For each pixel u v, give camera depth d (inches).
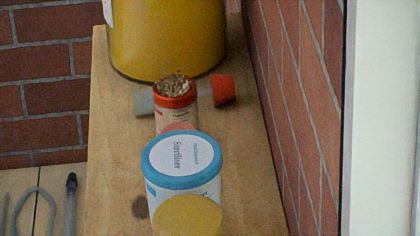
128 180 45.09
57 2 76.72
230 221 42.29
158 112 45.73
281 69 40.61
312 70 32.33
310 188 34.66
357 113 26.35
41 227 76.00
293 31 36.22
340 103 27.64
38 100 80.52
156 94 45.36
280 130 42.46
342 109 28.02
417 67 25.85
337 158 28.75
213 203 36.27
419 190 27.08
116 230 42.24
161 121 45.80
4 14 76.84
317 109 31.85
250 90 50.76
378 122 26.53
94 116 49.62
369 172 27.25
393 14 25.08
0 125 81.31
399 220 28.08
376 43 25.43
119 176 45.38
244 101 49.95
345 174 28.05
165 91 45.54
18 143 82.23
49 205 78.17
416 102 26.33
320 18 30.03
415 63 25.79
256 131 47.71
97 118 49.45
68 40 78.28
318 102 31.54
